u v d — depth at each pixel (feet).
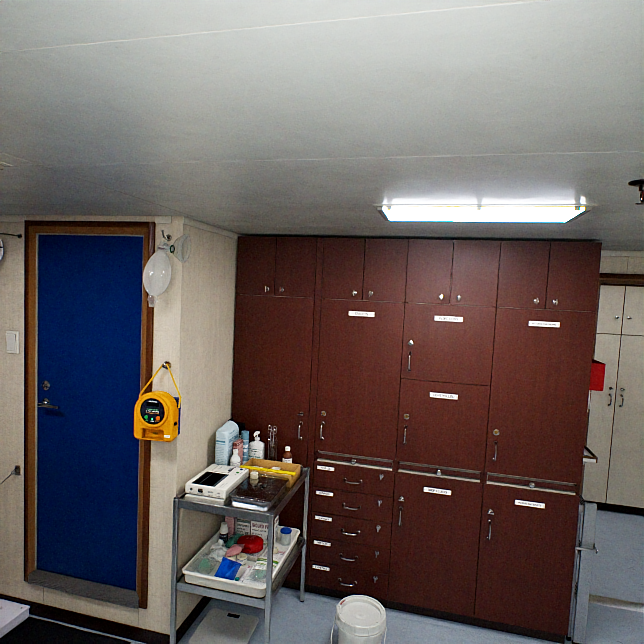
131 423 8.023
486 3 1.798
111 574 8.298
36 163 4.577
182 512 8.104
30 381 8.390
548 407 8.277
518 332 8.326
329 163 4.101
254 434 9.176
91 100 2.933
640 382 13.775
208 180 4.960
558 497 8.322
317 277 9.157
